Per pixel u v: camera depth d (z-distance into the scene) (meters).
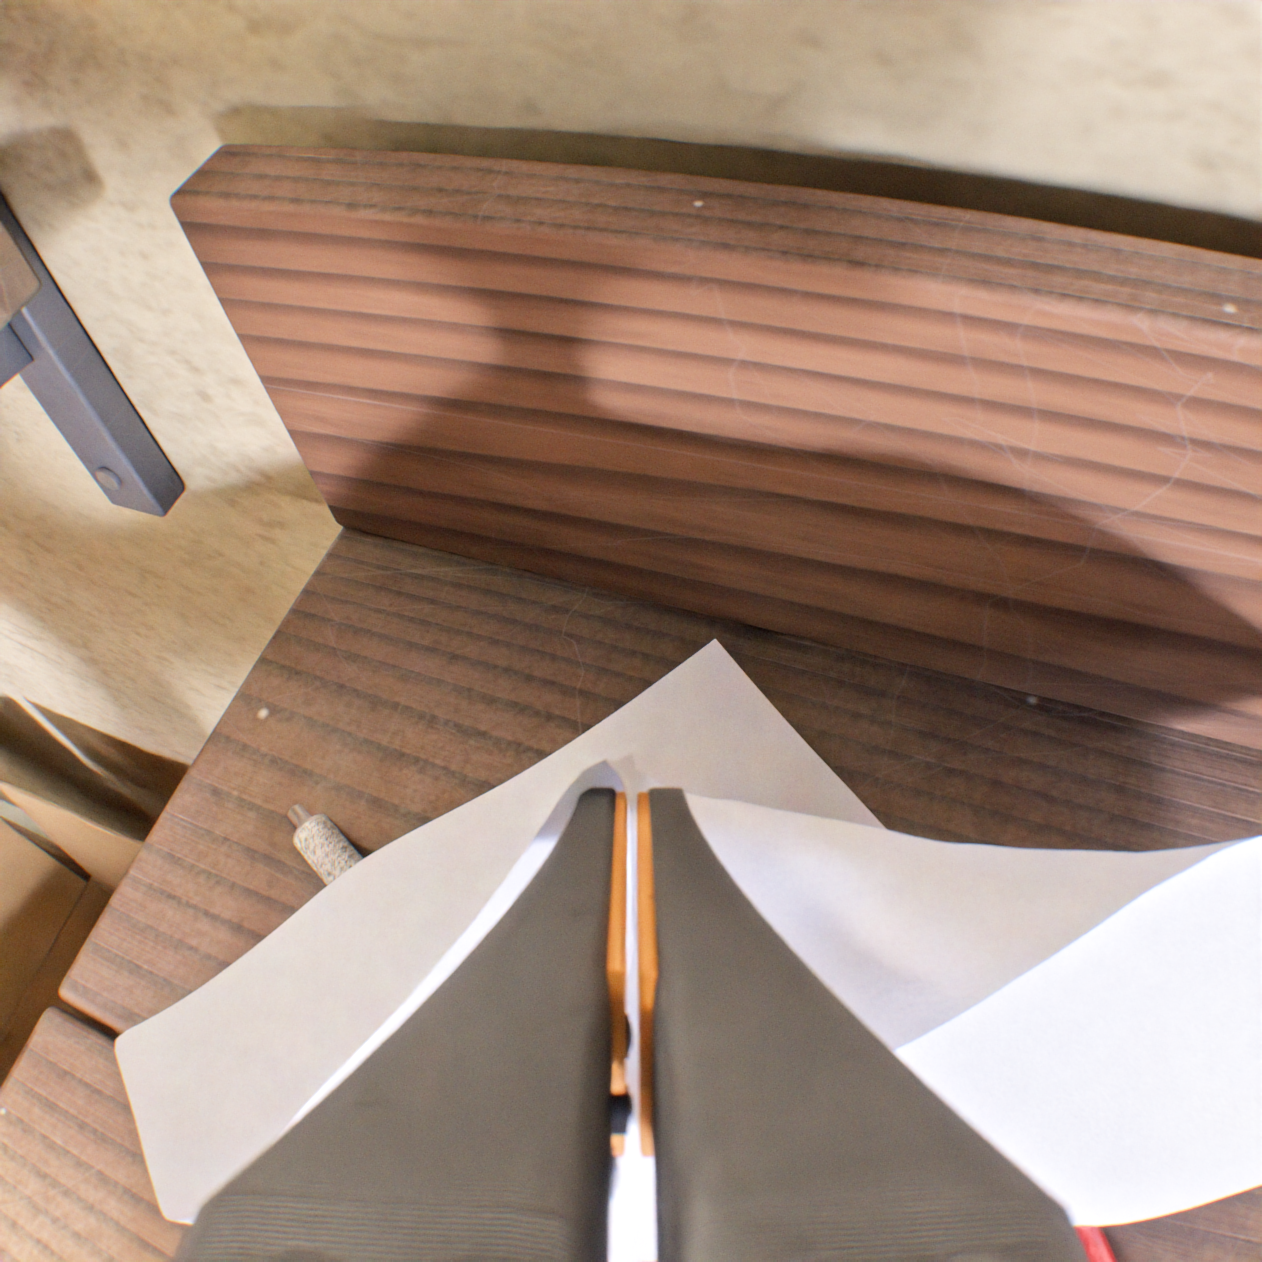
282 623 0.265
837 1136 0.054
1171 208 0.168
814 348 0.171
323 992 0.199
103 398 0.337
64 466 0.415
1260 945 0.138
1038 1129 0.147
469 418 0.220
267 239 0.198
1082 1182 0.148
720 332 0.176
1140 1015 0.144
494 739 0.237
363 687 0.250
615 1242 0.143
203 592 0.461
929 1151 0.052
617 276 0.174
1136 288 0.146
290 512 0.371
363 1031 0.193
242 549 0.410
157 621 0.515
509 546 0.254
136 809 0.950
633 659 0.244
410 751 0.238
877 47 0.166
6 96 0.249
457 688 0.246
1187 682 0.200
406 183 0.187
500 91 0.201
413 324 0.203
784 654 0.239
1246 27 0.139
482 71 0.198
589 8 0.180
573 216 0.173
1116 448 0.163
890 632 0.224
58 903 0.802
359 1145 0.053
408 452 0.238
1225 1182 0.149
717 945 0.077
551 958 0.075
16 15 0.225
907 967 0.112
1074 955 0.143
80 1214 0.187
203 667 0.543
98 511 0.437
